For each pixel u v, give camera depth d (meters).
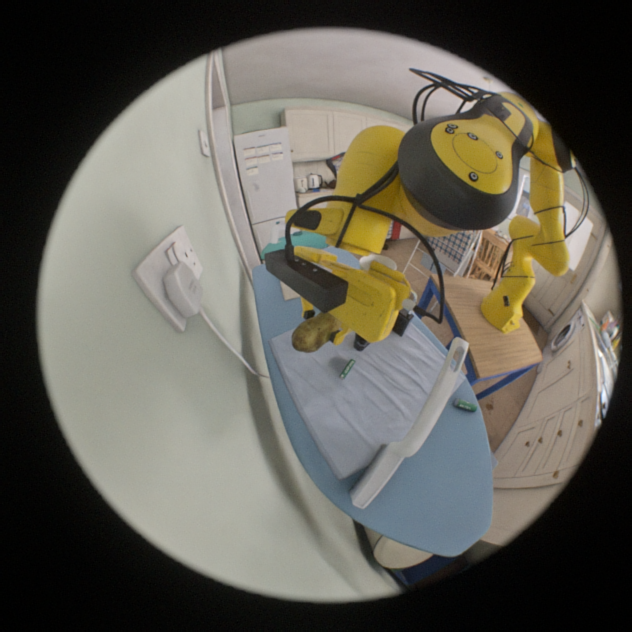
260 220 1.624
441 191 0.074
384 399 0.254
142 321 0.086
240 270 0.609
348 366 0.289
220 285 0.330
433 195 0.080
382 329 0.186
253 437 0.208
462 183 0.060
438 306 1.595
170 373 0.105
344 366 0.301
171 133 0.077
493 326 0.427
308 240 0.628
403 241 2.711
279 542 0.064
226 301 0.346
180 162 0.140
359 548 0.178
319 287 0.144
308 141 1.332
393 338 0.337
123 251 0.064
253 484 0.126
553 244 0.144
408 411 0.235
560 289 0.832
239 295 0.489
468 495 0.103
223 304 0.320
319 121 1.144
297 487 0.231
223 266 0.385
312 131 1.237
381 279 0.190
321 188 2.008
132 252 0.076
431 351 0.309
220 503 0.063
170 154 0.102
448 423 0.209
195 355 0.160
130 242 0.072
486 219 0.072
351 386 0.274
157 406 0.073
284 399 0.261
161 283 0.114
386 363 0.300
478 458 0.148
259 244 1.823
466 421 0.202
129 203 0.058
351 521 0.375
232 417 0.183
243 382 0.282
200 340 0.184
